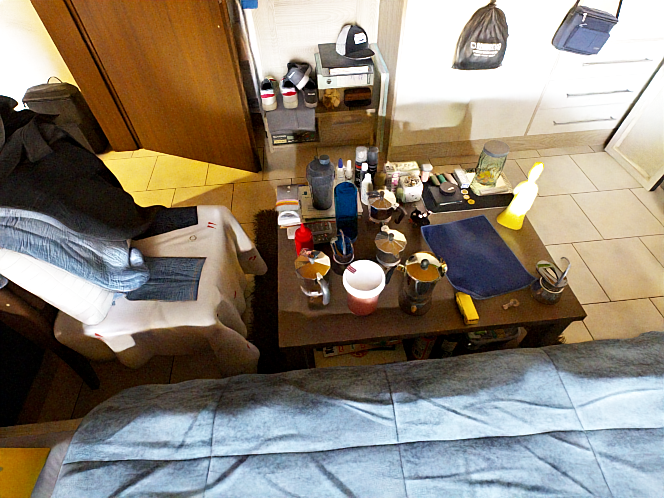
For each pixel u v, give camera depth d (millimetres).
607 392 832
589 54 1834
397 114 2059
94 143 2372
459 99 2026
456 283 1175
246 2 1901
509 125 2185
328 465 762
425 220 1306
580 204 2024
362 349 1317
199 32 1700
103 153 2454
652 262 1762
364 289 1005
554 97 2073
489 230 1316
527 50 1858
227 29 1666
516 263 1220
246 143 2110
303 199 1413
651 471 740
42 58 2163
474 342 1279
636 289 1670
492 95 2027
